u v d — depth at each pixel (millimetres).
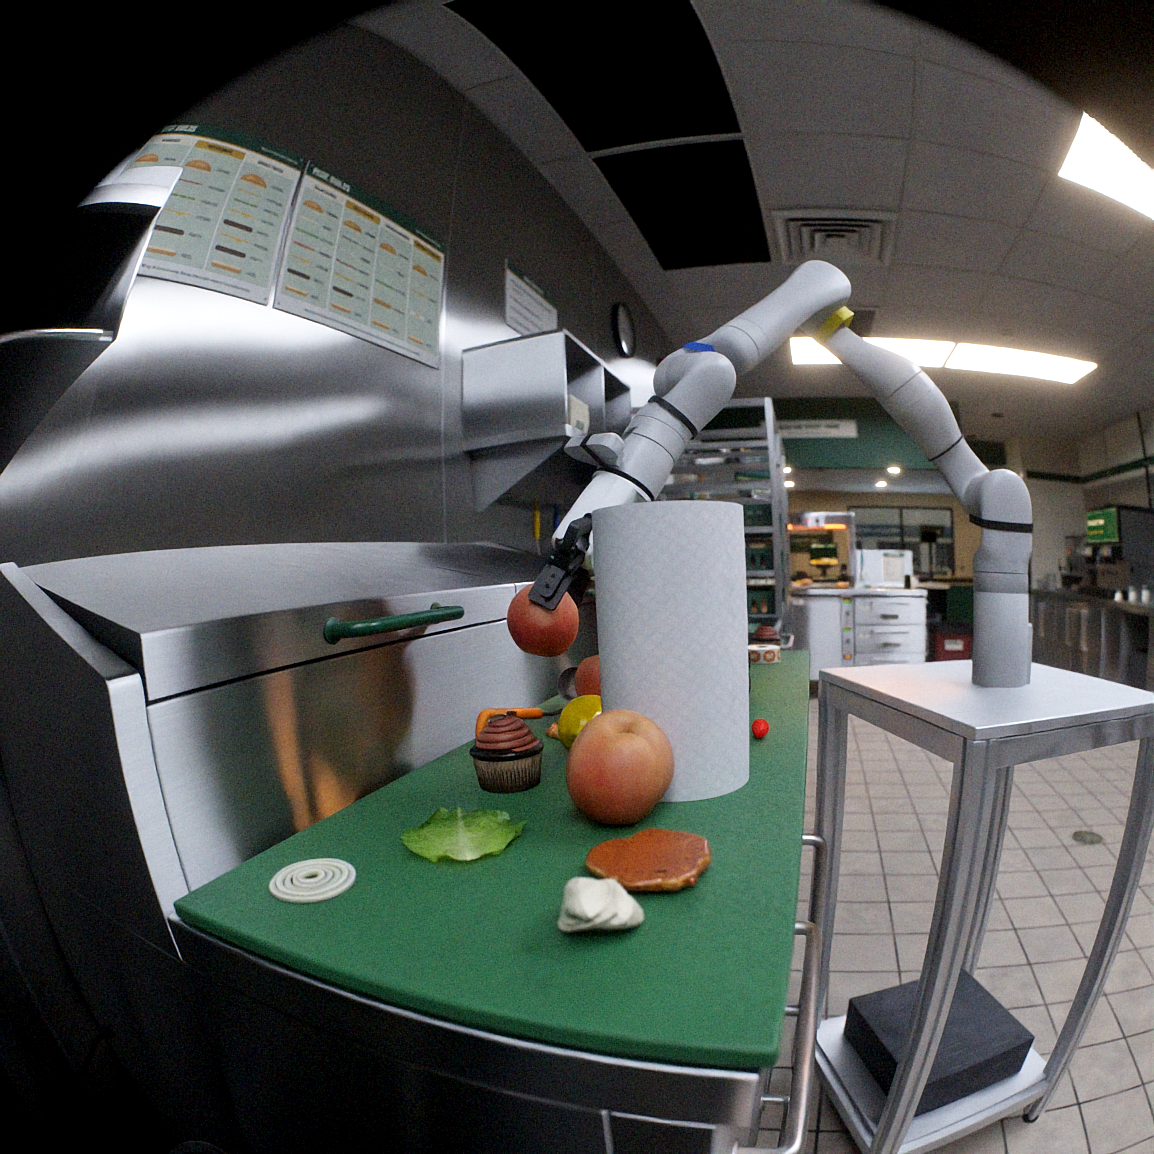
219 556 659
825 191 1859
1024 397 4453
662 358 3492
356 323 1036
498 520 1722
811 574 13285
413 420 1291
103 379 515
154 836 319
